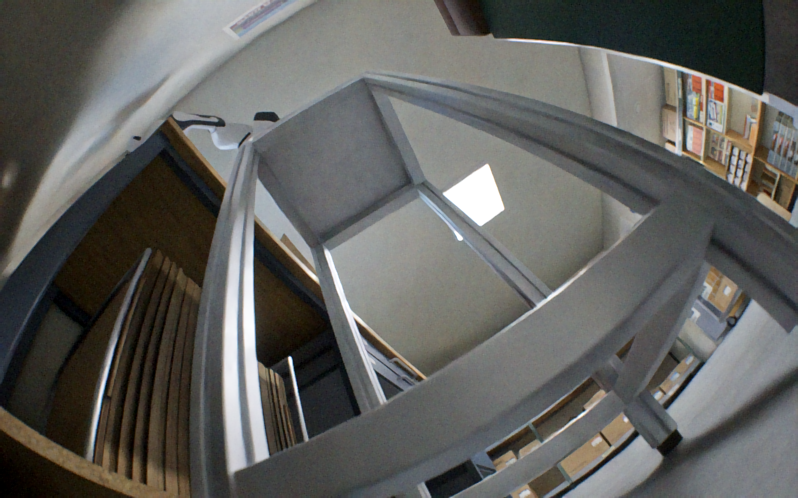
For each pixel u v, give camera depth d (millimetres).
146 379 297
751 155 2137
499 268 618
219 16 634
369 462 122
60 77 217
